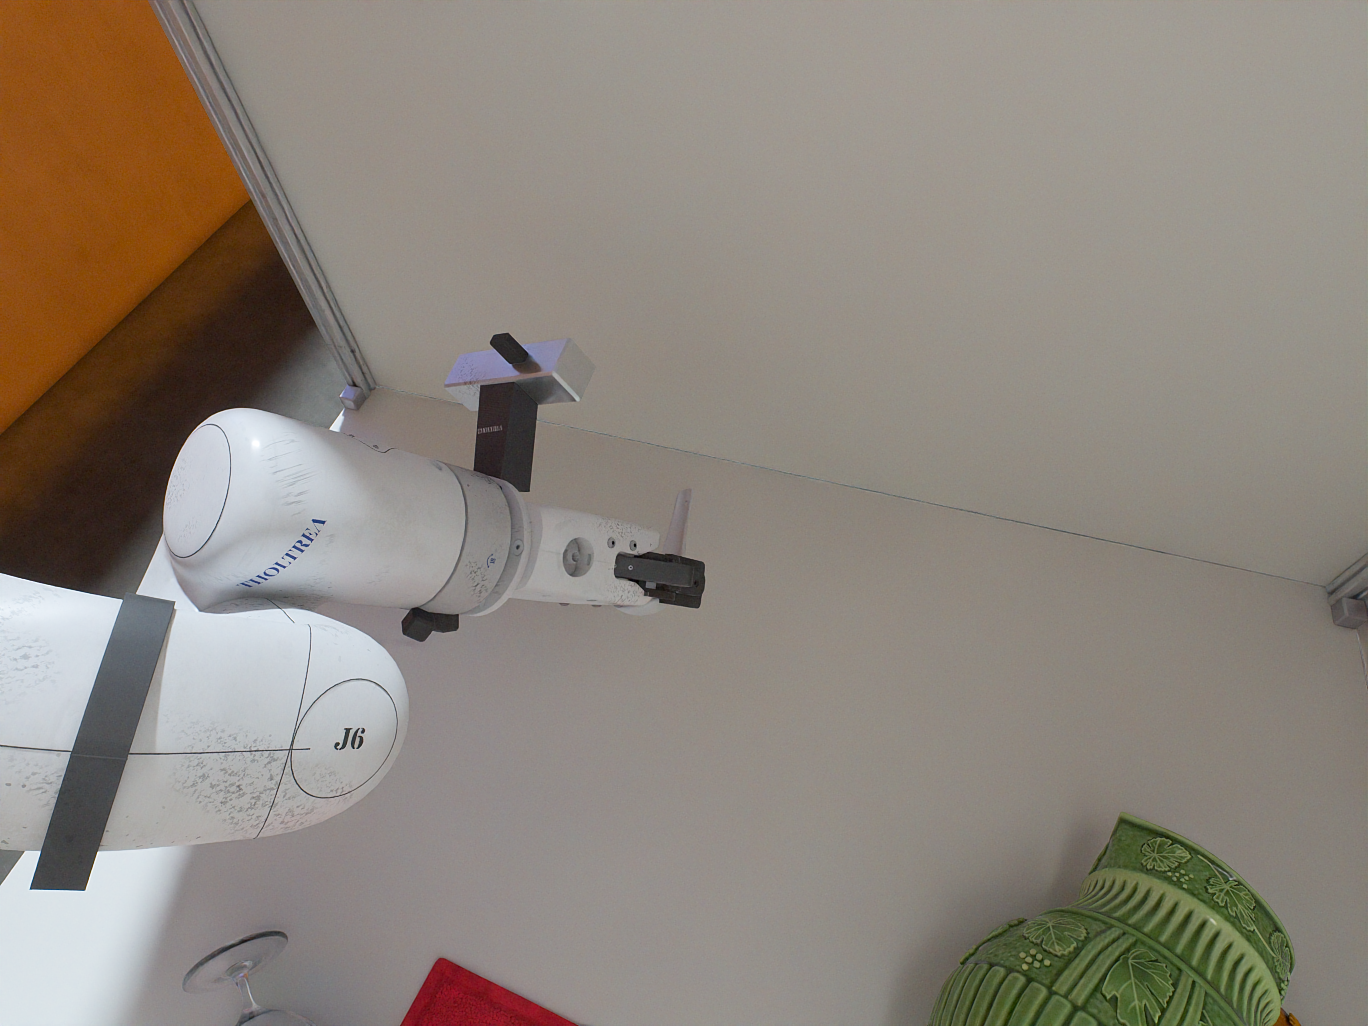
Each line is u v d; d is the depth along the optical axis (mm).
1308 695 659
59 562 1742
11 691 217
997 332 603
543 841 611
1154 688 667
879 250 577
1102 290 551
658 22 495
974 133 493
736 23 482
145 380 2057
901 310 612
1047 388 631
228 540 301
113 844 238
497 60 545
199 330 2161
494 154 606
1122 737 644
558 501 795
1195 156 468
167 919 587
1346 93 422
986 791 623
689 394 757
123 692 229
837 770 635
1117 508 713
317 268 760
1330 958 552
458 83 567
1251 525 684
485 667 695
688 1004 547
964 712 659
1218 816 607
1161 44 429
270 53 592
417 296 757
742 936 570
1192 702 659
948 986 469
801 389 709
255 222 2434
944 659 687
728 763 641
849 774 633
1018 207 522
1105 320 569
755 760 642
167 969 569
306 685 273
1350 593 686
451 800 631
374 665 298
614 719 665
